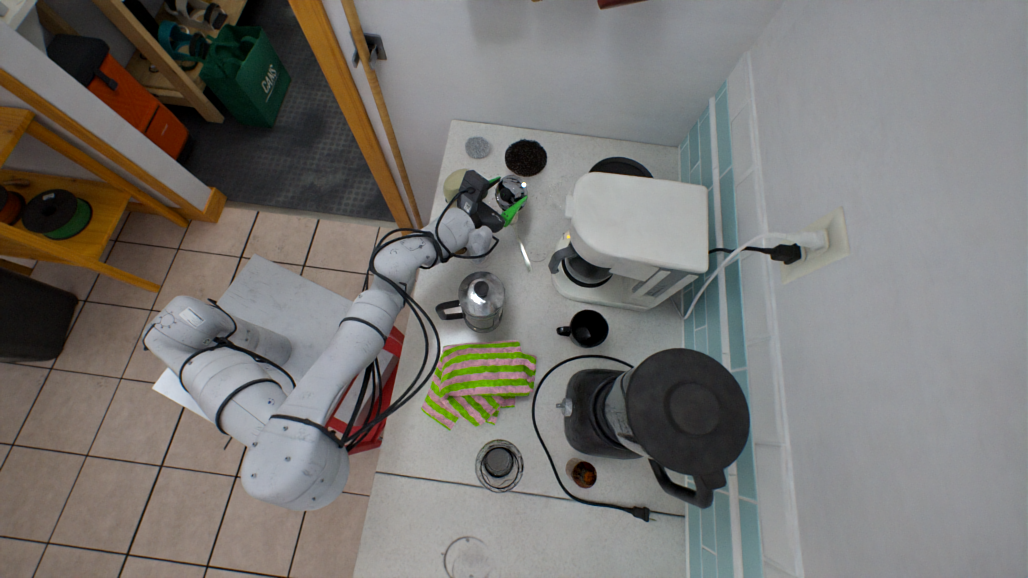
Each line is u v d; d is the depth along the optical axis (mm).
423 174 1315
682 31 746
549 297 885
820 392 492
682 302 886
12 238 1261
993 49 355
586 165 1003
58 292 1697
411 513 740
